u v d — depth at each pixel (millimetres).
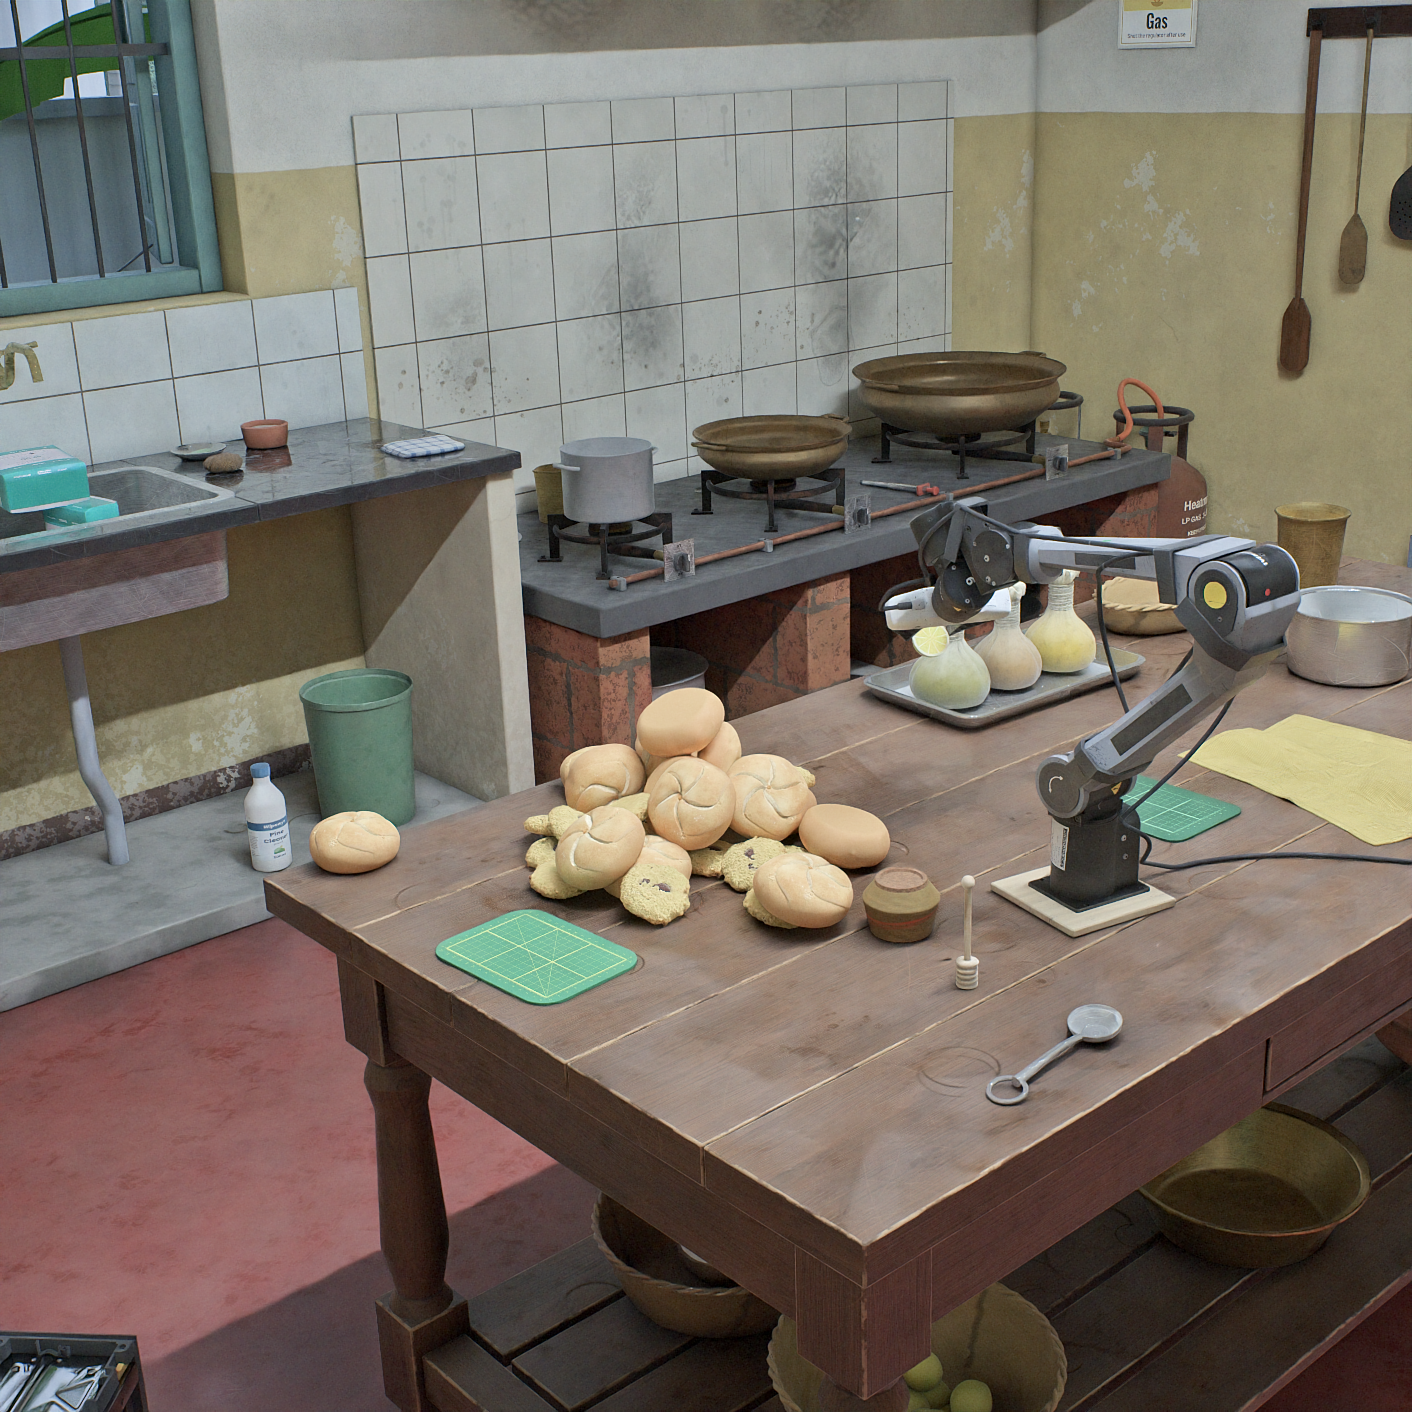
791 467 4305
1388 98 4677
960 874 1950
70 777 3979
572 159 4442
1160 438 5138
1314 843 1994
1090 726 2350
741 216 4829
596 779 2038
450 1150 2935
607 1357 2128
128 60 4076
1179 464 5205
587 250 4532
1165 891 1895
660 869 1883
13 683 3847
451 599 4035
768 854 1931
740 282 4879
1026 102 5461
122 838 3863
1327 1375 2381
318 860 2000
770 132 4828
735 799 1951
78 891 3756
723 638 4494
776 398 5061
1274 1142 2413
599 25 4417
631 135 4539
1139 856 1977
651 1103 1549
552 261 4472
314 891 1964
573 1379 2095
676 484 4831
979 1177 1437
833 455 4353
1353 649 2428
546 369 4534
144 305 3877
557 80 4377
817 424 4570
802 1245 1417
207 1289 2624
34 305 3799
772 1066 1599
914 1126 1504
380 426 4126
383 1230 2116
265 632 4208
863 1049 1620
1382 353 4857
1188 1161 2428
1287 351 5013
